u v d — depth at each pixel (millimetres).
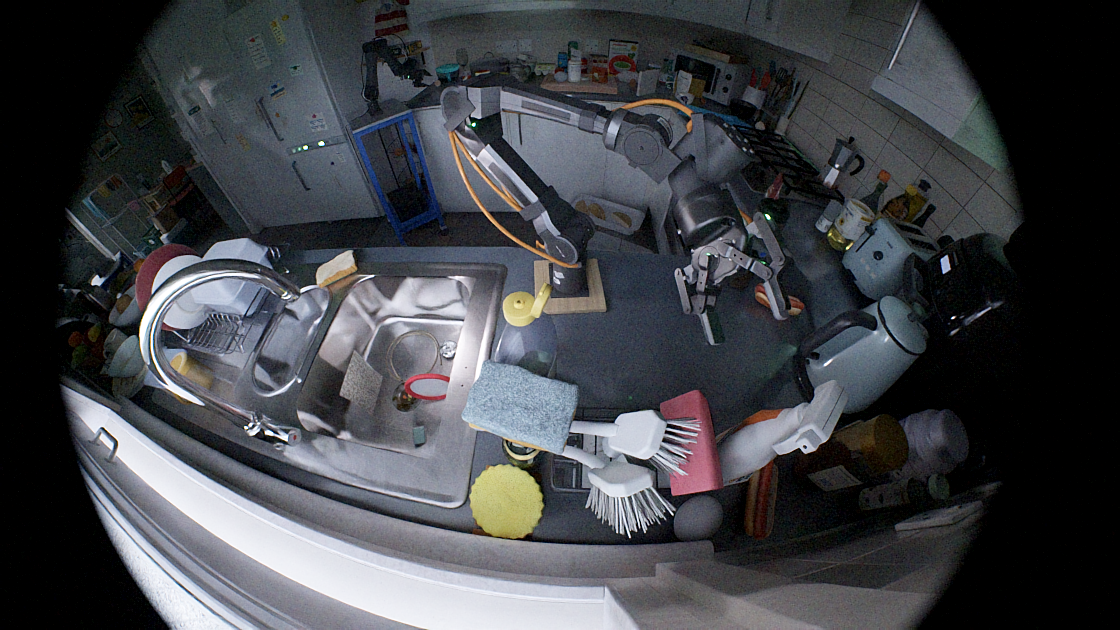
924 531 156
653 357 542
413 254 717
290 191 2042
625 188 1967
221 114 1392
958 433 235
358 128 1291
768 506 353
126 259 1398
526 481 378
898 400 393
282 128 1536
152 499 174
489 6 1280
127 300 567
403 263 694
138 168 2068
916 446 279
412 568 254
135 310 587
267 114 1403
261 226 2412
